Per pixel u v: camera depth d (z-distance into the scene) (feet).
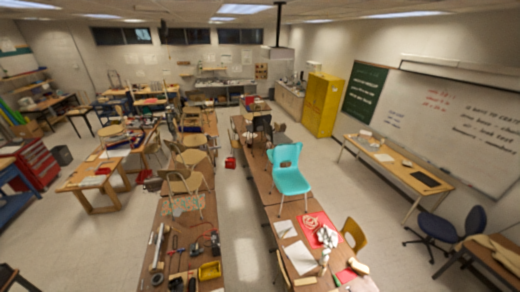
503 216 7.008
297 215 7.645
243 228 9.837
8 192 11.845
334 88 15.613
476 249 6.511
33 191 11.029
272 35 23.982
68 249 8.823
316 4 6.117
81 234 9.472
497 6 6.170
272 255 8.669
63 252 8.703
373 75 12.803
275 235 6.891
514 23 6.840
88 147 16.411
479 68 7.499
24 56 18.503
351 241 9.280
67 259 8.441
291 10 8.017
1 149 10.573
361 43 13.510
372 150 11.866
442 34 8.917
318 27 18.195
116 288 7.514
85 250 8.790
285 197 8.465
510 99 7.112
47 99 19.819
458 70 8.212
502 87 7.045
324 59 17.880
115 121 19.123
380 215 10.607
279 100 25.343
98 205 11.035
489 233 7.434
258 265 8.295
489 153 7.829
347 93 15.397
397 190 12.128
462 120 8.545
